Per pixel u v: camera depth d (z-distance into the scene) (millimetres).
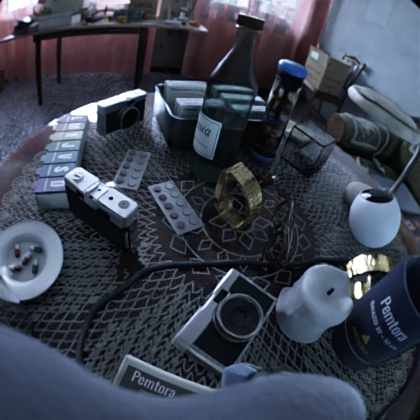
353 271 302
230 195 384
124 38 2238
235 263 328
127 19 1563
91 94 2158
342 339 260
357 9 1779
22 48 1956
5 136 1544
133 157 439
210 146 381
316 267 270
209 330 240
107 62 2472
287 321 273
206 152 391
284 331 276
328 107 2630
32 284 241
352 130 1284
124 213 273
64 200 329
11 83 2232
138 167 421
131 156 439
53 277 254
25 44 1964
